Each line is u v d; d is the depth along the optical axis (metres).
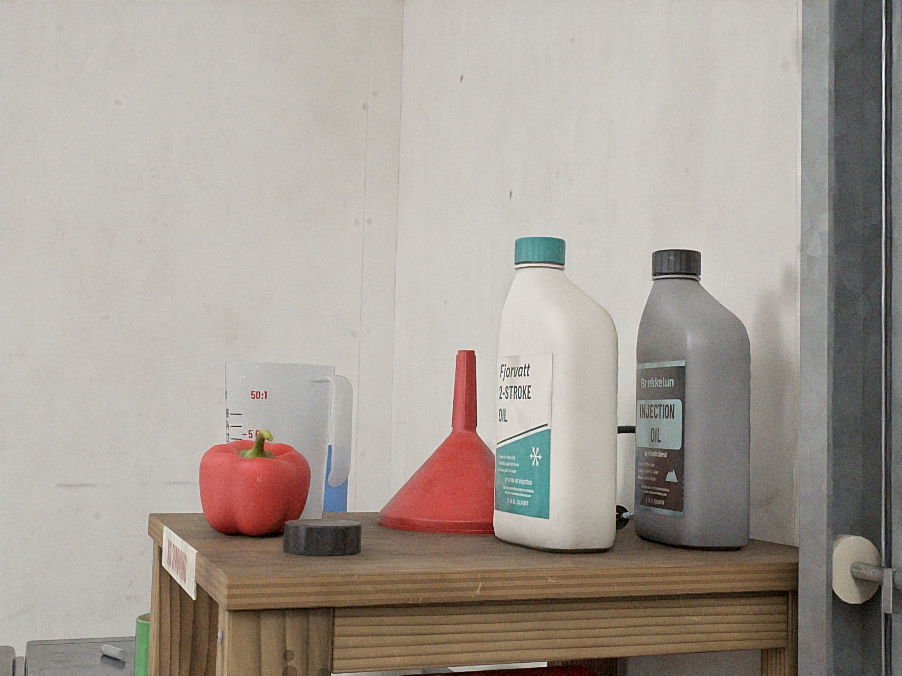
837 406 0.780
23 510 1.694
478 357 1.560
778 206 0.953
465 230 1.630
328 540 0.750
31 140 1.726
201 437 1.794
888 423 0.764
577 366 0.804
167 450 1.774
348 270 1.895
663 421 0.876
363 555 0.759
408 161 1.891
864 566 0.738
